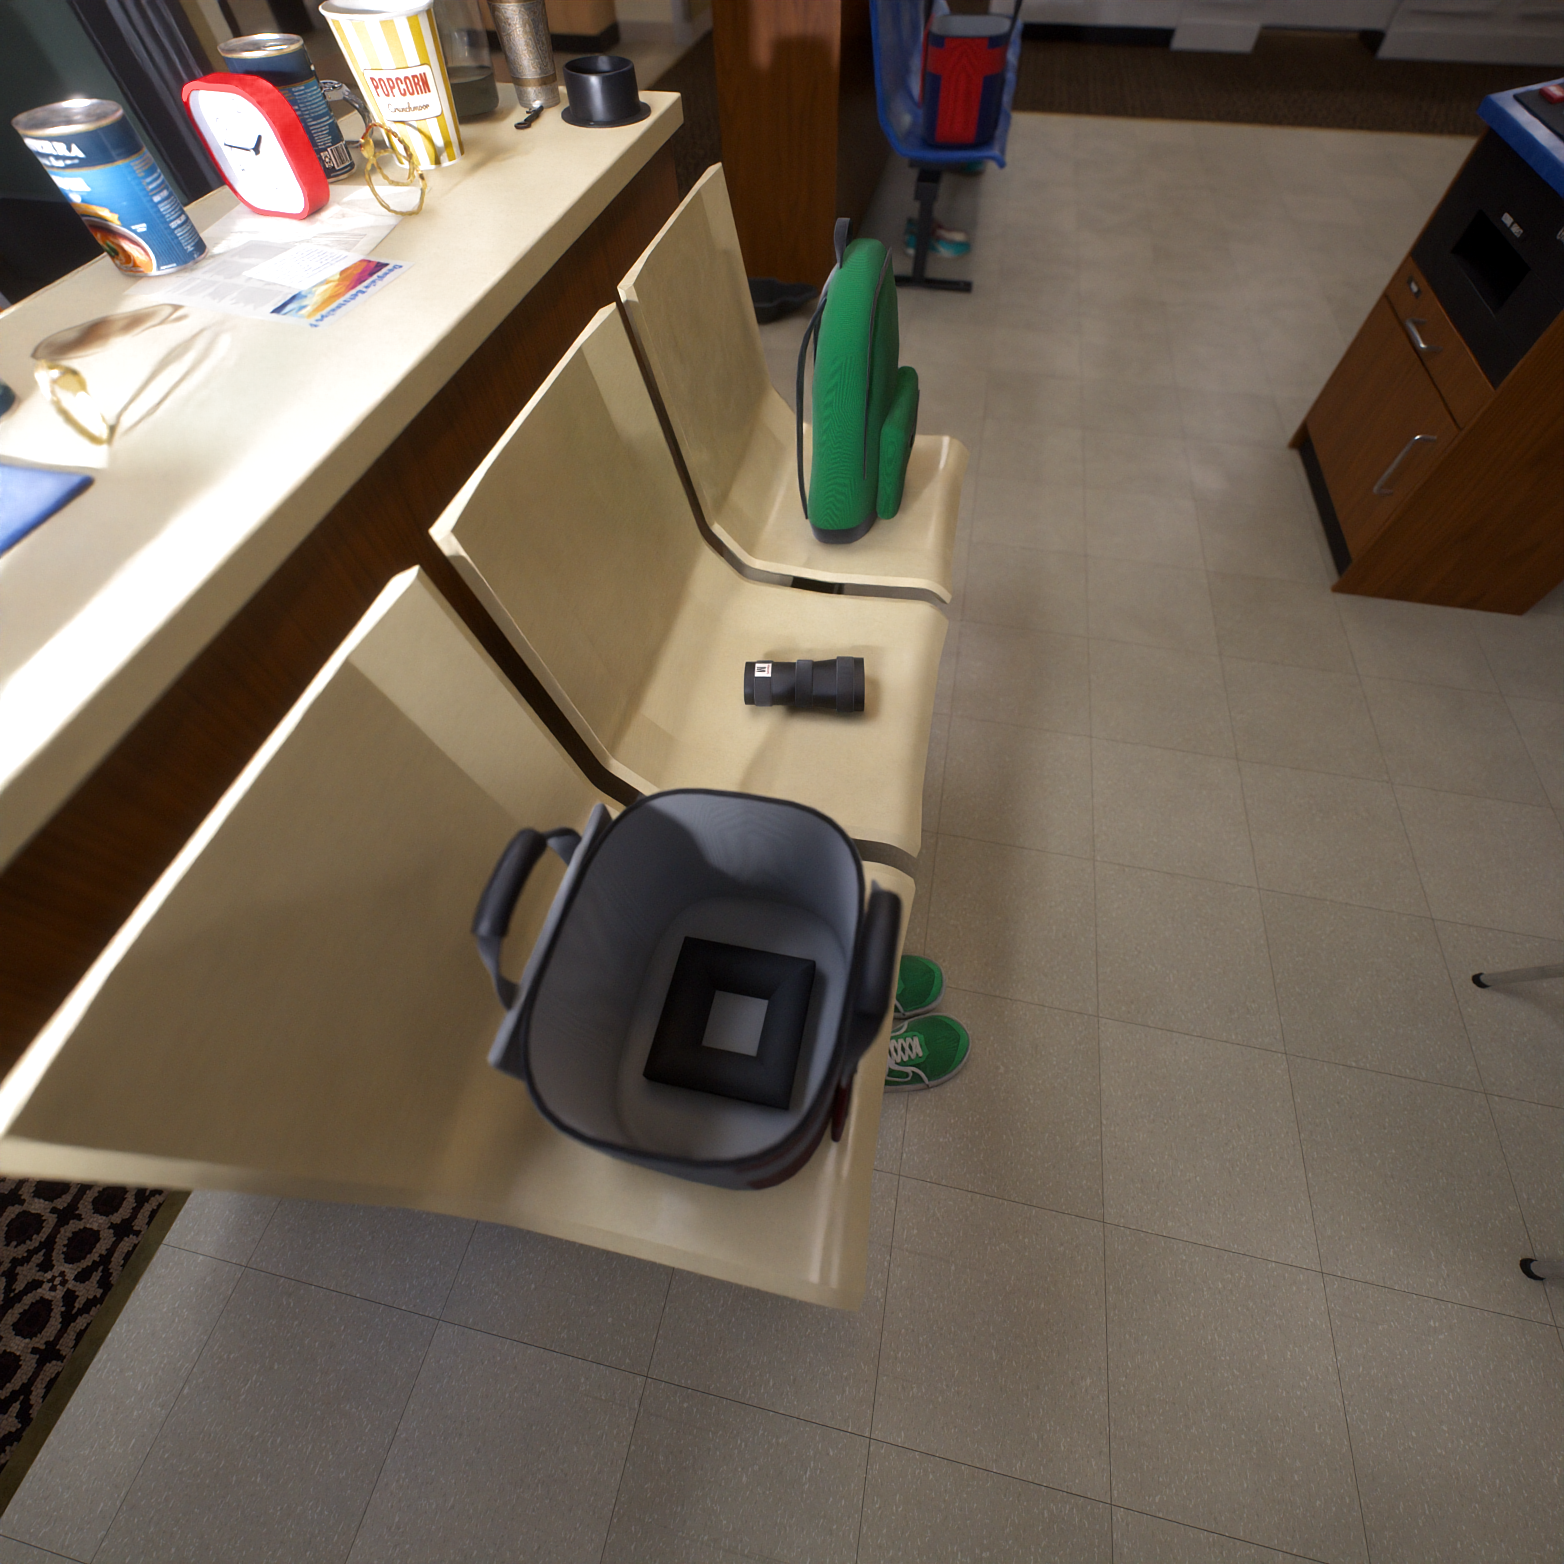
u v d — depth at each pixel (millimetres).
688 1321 959
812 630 1095
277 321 656
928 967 1171
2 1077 413
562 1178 680
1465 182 1508
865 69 2511
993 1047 1153
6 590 456
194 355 622
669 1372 930
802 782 935
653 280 908
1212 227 2952
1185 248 2839
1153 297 2606
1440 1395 913
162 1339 952
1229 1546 839
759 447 1274
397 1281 985
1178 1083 1121
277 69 763
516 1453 887
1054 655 1627
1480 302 1405
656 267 916
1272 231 2926
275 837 475
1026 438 2110
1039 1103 1106
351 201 813
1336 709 1535
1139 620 1688
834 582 1161
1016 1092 1115
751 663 985
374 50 775
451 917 635
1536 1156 1062
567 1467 880
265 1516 858
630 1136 692
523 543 697
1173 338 2437
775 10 2024
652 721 937
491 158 891
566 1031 593
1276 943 1247
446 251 739
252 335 641
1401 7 4168
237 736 525
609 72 982
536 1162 685
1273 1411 905
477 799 658
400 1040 588
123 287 696
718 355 1119
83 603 449
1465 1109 1098
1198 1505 858
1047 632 1668
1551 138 1284
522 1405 912
